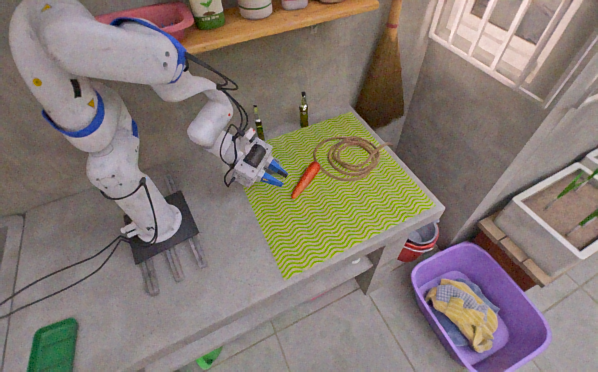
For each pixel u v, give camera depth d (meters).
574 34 0.788
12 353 0.693
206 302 0.757
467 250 1.501
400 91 1.282
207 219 0.914
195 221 0.910
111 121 0.595
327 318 1.464
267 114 1.126
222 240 0.867
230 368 1.339
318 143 1.114
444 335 1.229
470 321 1.333
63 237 0.884
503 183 1.232
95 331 0.719
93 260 0.836
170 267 0.818
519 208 1.255
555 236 1.158
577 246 1.169
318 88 1.150
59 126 0.539
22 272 0.818
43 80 0.476
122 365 0.673
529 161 1.178
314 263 0.817
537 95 0.926
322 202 0.944
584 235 1.197
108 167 0.621
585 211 1.270
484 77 1.067
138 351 0.691
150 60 0.490
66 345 0.698
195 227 0.867
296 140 1.126
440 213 0.935
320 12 0.775
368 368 1.328
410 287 1.551
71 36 0.406
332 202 0.943
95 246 0.863
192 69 0.881
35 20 0.426
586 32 0.764
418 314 1.467
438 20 1.160
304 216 0.912
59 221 0.920
